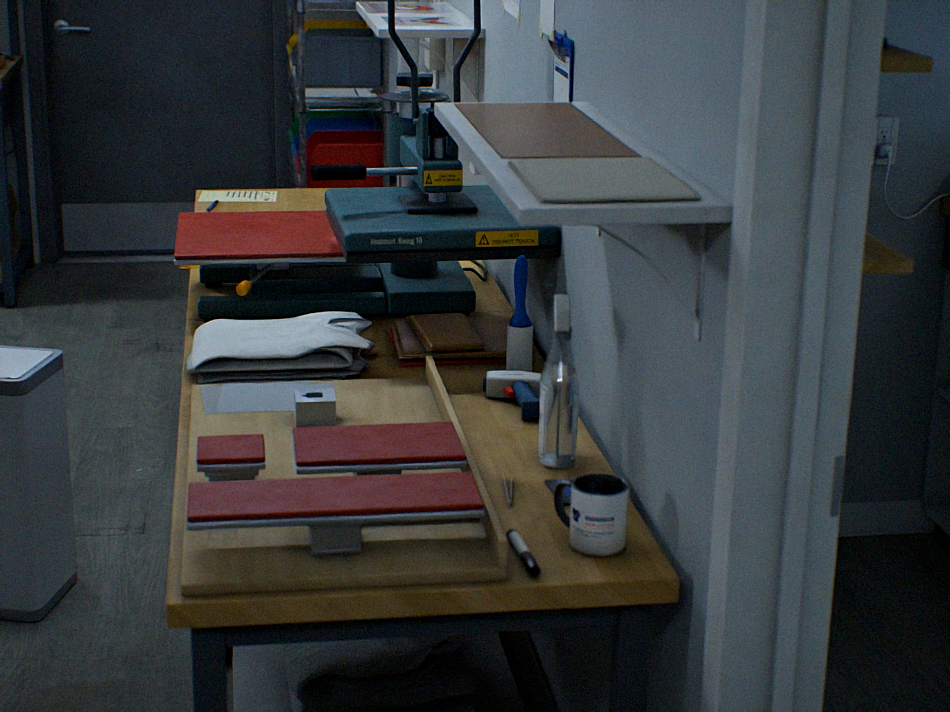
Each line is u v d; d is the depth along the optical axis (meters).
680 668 2.321
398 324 3.310
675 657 2.346
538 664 3.447
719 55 2.052
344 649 2.964
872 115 1.892
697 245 2.174
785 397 1.985
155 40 6.902
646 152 2.348
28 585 3.769
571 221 1.983
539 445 2.631
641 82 2.444
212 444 2.426
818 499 2.034
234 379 3.016
